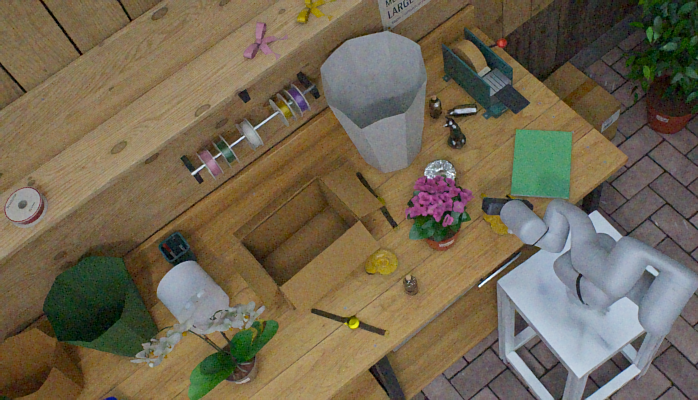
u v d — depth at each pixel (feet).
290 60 7.706
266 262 8.243
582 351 7.616
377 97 8.430
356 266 7.587
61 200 6.480
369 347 7.659
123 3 6.140
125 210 7.738
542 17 10.233
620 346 7.576
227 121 7.757
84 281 7.603
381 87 8.330
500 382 10.225
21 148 6.425
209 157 7.483
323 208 8.388
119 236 7.955
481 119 8.579
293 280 7.458
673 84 10.794
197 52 6.882
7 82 5.997
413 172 8.432
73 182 6.540
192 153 7.765
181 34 6.630
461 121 8.611
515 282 8.035
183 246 8.442
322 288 7.515
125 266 7.431
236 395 7.675
